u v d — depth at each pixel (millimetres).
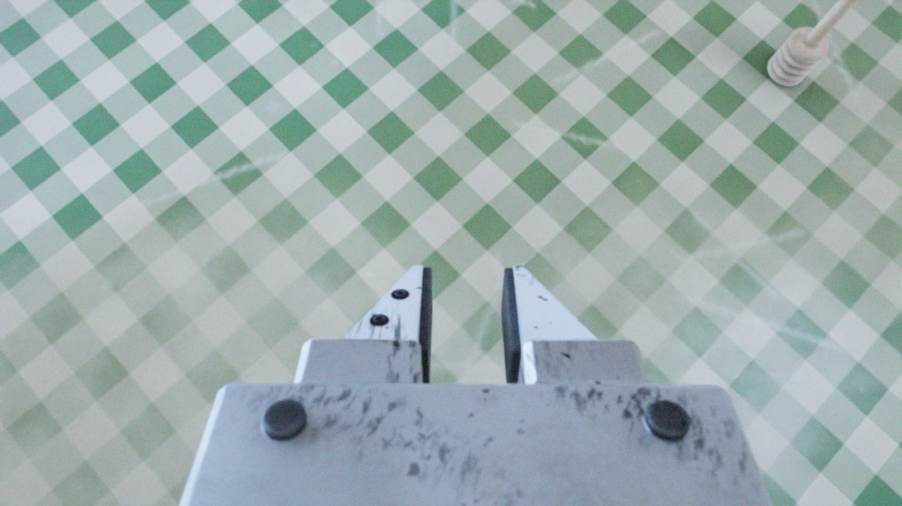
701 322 306
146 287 304
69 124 328
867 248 319
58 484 279
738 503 81
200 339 298
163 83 336
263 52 343
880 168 332
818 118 339
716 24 355
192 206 317
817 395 297
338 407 91
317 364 108
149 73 337
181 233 313
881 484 287
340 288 307
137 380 292
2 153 322
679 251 316
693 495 82
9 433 284
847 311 309
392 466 84
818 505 284
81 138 326
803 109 341
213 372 294
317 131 330
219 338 298
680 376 298
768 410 295
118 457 282
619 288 310
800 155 333
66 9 347
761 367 301
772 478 286
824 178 329
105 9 348
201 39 344
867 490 286
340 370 108
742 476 84
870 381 300
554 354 111
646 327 305
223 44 343
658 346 302
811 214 323
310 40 345
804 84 345
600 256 314
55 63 338
